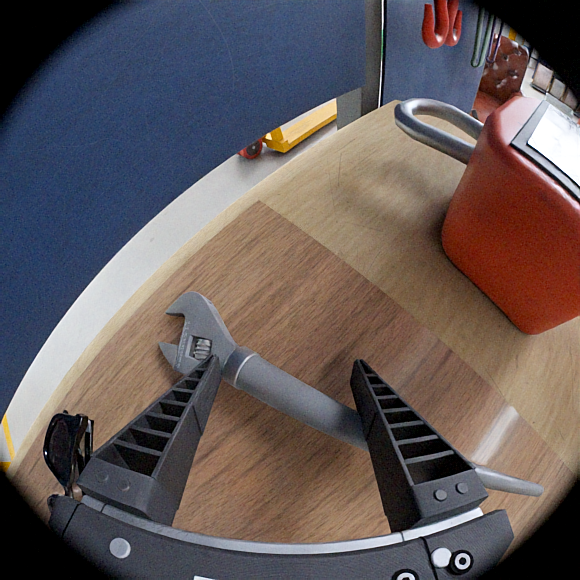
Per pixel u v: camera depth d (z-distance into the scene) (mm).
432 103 168
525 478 88
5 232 89
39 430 151
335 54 183
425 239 174
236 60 136
